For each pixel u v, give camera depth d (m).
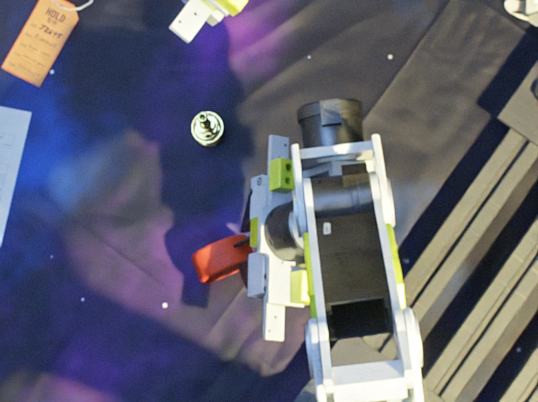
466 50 1.483
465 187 1.461
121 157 1.490
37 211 1.487
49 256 1.478
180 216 1.476
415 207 1.461
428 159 1.468
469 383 1.430
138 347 1.457
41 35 1.514
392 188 1.466
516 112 1.423
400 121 1.476
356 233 1.098
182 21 1.129
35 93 1.507
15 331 1.468
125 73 1.504
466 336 1.397
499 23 1.485
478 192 1.419
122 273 1.470
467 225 1.421
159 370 1.452
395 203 1.463
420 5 1.494
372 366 0.962
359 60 1.489
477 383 1.429
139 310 1.463
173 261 1.469
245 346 1.450
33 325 1.468
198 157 1.484
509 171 1.420
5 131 1.502
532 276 1.402
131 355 1.457
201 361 1.451
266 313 1.323
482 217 1.414
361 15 1.496
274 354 1.447
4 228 1.485
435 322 1.441
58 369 1.459
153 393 1.449
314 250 1.082
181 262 1.468
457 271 1.448
